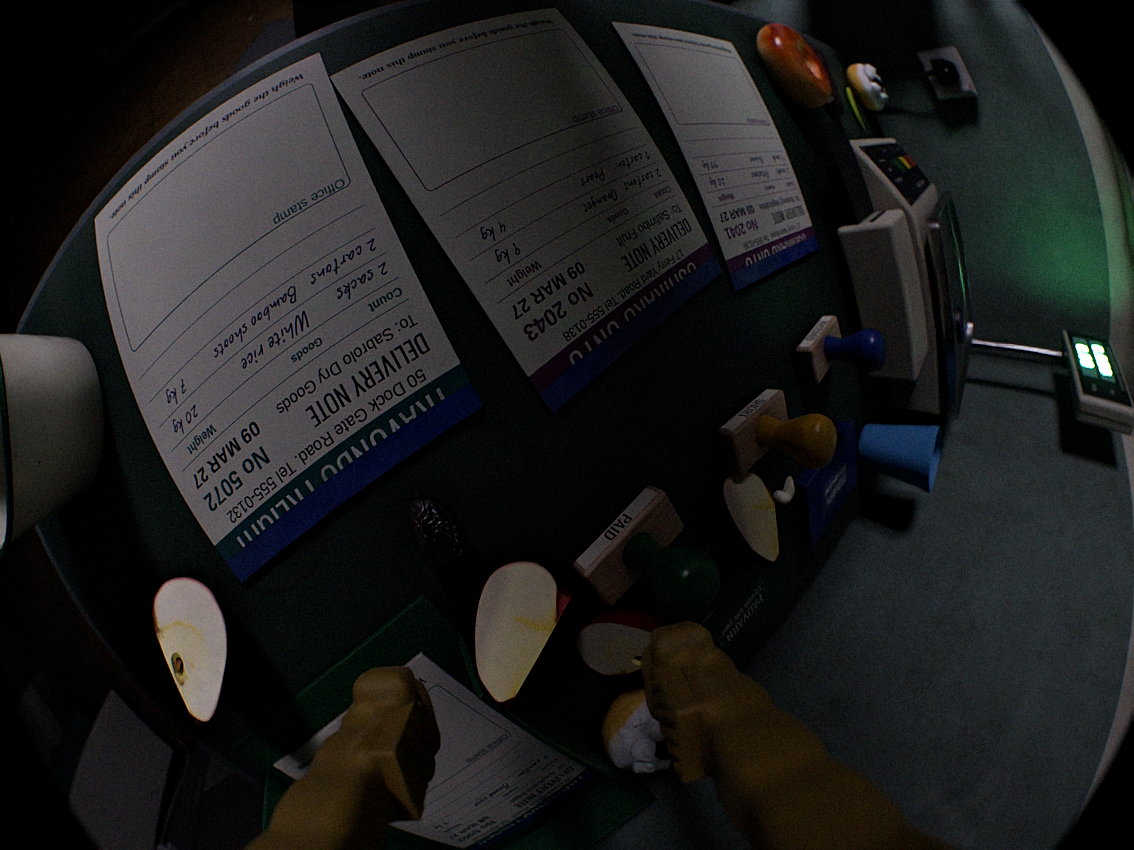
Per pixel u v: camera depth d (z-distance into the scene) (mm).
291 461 133
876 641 282
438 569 174
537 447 188
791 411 285
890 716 213
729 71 201
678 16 173
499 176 151
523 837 234
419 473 163
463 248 152
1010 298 332
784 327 265
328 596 150
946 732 159
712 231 217
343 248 128
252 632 131
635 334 199
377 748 52
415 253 145
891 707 219
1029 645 140
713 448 245
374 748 52
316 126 105
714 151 205
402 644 166
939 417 435
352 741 54
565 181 166
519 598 171
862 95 304
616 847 240
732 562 279
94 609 71
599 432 202
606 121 168
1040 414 275
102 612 75
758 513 229
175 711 100
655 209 192
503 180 153
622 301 193
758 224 234
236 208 98
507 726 201
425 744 72
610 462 209
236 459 120
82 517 70
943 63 160
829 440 191
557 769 230
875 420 391
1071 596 118
